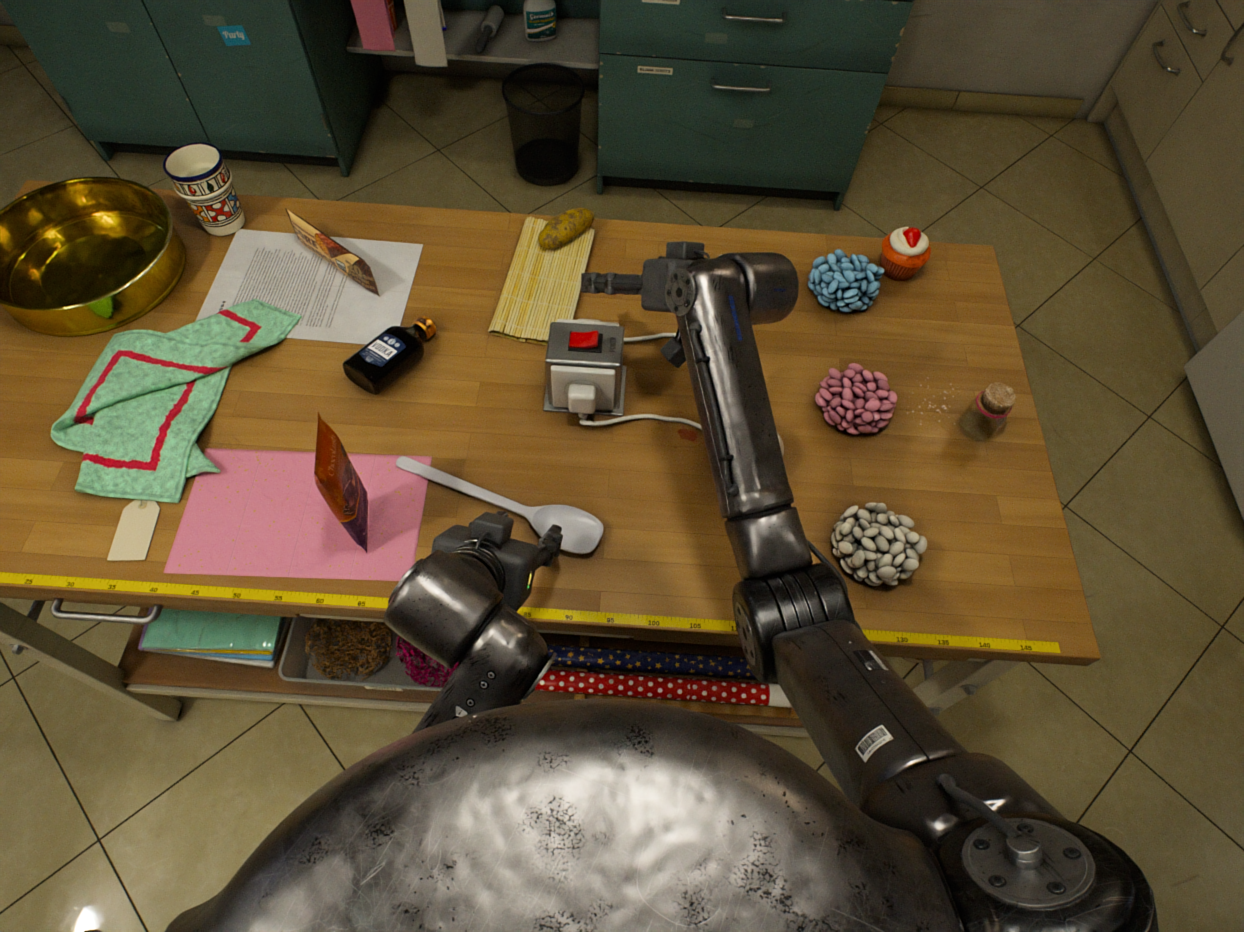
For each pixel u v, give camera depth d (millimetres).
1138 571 1993
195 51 2244
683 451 1056
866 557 936
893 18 2055
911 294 1217
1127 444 2190
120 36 2218
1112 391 2286
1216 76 2281
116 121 2461
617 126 2377
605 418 1078
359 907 323
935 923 340
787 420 1088
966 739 1765
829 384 1081
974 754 493
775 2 2037
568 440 1058
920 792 469
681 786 354
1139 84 2632
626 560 972
